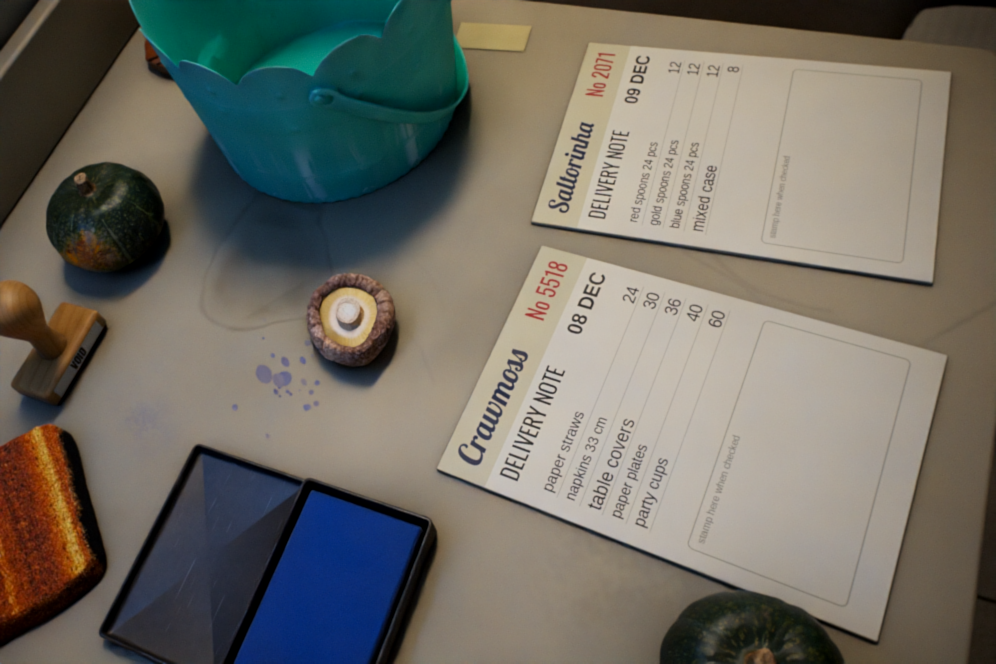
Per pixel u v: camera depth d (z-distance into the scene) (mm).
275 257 534
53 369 506
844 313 441
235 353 505
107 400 508
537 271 487
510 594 408
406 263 511
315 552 423
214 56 578
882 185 468
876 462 400
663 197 493
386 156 519
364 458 457
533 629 398
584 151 520
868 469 399
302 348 498
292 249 534
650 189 498
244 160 528
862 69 508
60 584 443
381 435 461
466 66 559
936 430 404
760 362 434
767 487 404
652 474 418
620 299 467
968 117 481
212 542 448
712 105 517
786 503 399
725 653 333
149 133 610
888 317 435
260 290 524
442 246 512
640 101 530
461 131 552
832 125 493
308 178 521
